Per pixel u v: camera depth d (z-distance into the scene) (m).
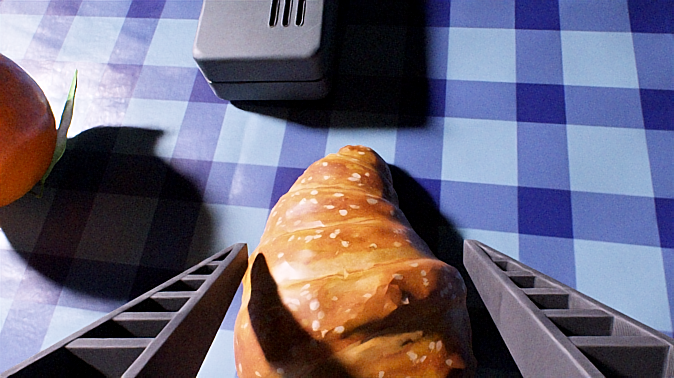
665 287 0.181
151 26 0.268
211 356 0.191
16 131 0.186
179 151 0.232
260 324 0.147
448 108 0.224
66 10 0.282
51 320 0.205
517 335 0.110
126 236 0.217
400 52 0.241
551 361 0.091
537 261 0.191
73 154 0.239
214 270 0.142
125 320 0.105
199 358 0.113
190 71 0.252
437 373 0.139
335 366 0.137
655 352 0.087
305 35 0.203
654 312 0.178
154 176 0.228
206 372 0.188
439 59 0.236
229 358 0.189
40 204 0.229
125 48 0.264
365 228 0.159
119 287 0.207
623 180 0.200
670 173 0.199
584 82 0.221
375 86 0.234
